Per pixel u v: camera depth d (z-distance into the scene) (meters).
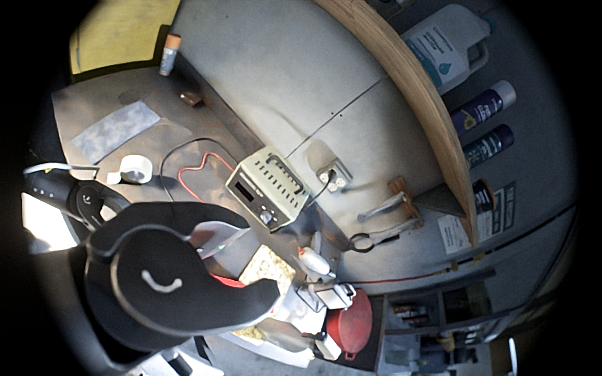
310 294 0.559
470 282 0.554
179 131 0.451
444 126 0.203
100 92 0.216
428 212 0.521
